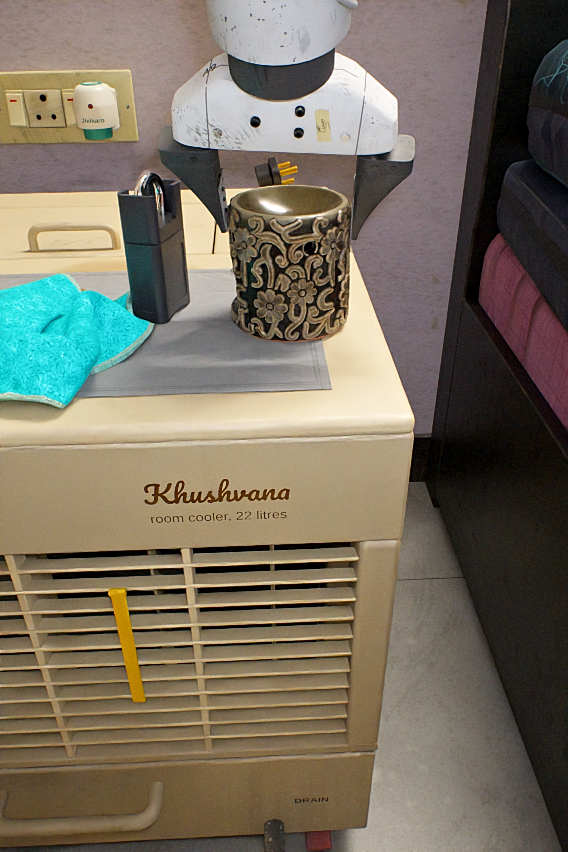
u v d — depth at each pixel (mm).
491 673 932
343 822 686
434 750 841
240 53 351
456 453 1057
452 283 1047
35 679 555
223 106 400
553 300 675
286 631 544
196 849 749
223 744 618
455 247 1044
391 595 513
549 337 756
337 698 585
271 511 462
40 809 646
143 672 562
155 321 533
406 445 437
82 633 667
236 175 971
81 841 682
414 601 1038
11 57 877
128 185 971
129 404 442
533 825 767
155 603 513
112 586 498
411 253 1046
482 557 948
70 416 431
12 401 446
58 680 553
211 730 608
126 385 459
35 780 619
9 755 611
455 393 1052
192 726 614
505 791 799
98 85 824
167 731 608
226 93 393
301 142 417
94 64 886
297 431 428
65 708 580
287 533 473
